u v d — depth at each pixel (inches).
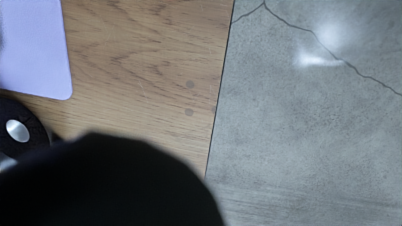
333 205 63.10
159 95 19.39
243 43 46.46
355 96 50.01
